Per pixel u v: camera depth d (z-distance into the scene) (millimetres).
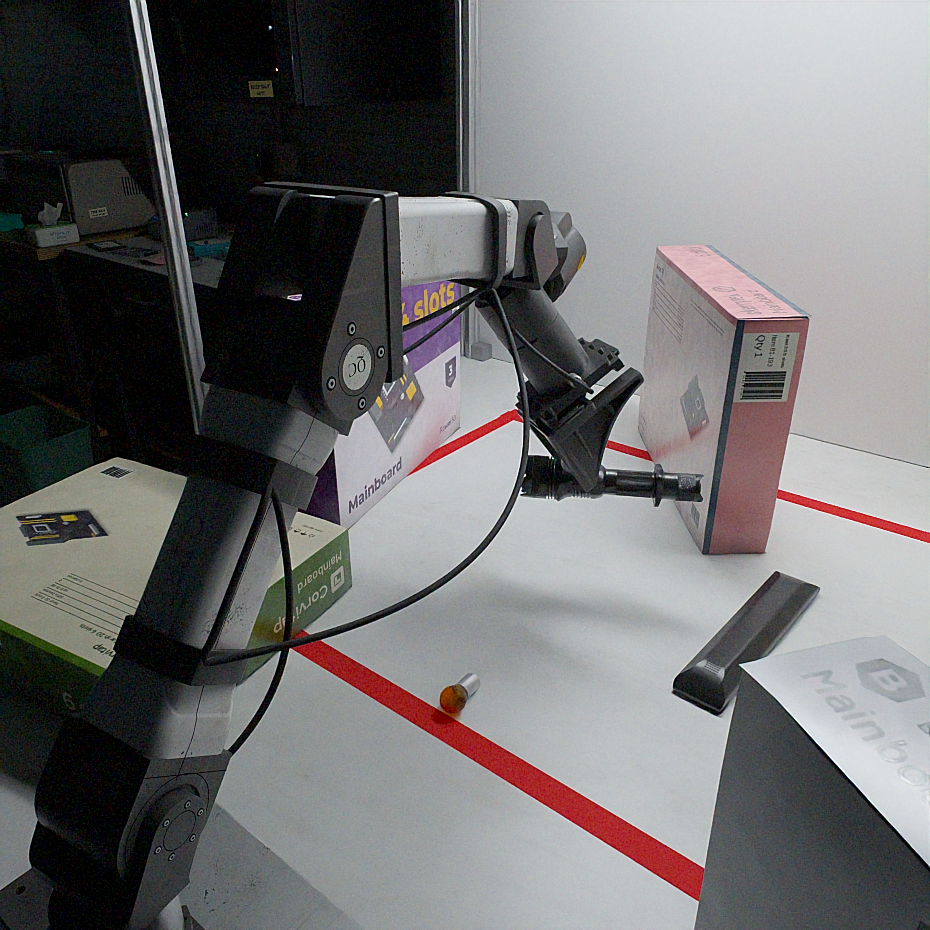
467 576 867
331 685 717
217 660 428
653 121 1163
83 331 2779
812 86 1024
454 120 1970
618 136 1203
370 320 463
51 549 780
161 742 418
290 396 437
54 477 2222
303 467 468
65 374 2722
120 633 445
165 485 897
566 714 685
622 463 1109
